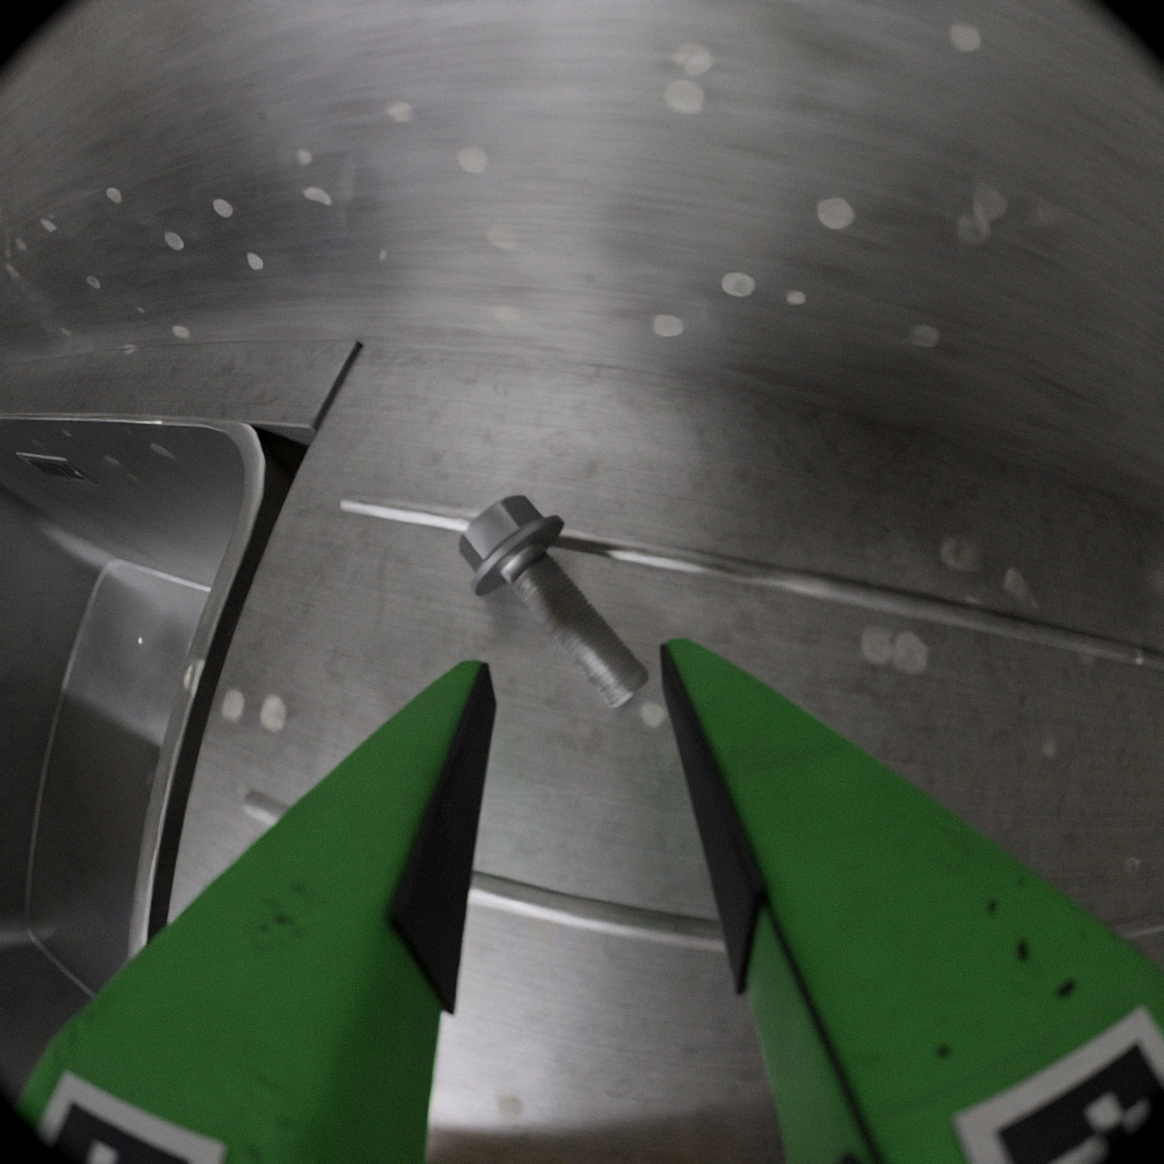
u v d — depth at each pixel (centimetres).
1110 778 10.9
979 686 12.3
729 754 6.4
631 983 10.5
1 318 16.1
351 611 13.9
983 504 14.2
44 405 18.3
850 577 13.6
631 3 6.2
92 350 19.0
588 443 15.3
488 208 11.4
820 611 13.3
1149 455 11.5
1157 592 12.7
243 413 16.3
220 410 16.5
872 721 12.3
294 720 12.9
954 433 14.6
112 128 8.1
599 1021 10.2
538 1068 9.7
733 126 8.3
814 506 14.4
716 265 11.8
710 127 8.4
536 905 11.1
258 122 8.9
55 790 41.6
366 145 9.8
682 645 9.9
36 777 41.1
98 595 49.8
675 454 15.1
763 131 8.2
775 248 10.9
